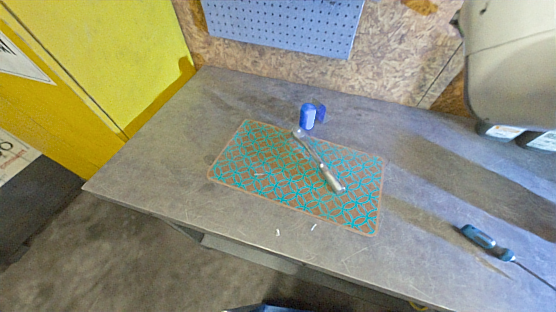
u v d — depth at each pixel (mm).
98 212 1406
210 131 658
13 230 1160
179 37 783
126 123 665
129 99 653
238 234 475
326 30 623
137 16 611
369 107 749
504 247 475
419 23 564
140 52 648
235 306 1125
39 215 1258
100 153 843
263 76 850
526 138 634
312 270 1060
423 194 549
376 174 575
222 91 778
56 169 1282
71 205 1429
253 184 546
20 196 1152
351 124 695
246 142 629
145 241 1306
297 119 702
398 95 746
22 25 407
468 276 438
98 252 1261
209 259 1256
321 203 520
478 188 564
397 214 514
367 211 511
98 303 1115
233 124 679
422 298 412
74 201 1446
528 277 440
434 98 717
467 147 650
